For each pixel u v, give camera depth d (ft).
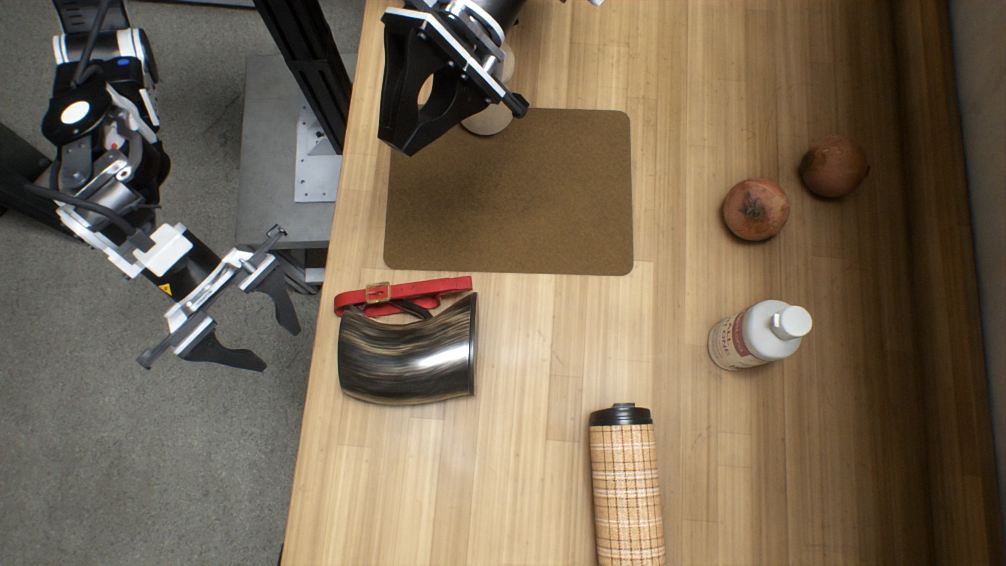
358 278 2.555
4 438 5.155
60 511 5.029
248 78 4.237
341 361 2.239
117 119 1.879
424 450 2.400
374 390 2.236
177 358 5.329
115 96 1.952
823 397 2.470
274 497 5.078
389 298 2.336
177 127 5.829
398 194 2.635
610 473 2.187
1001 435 2.159
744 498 2.376
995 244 2.254
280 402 5.256
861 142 2.731
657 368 2.487
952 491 2.275
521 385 2.463
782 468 2.404
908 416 2.457
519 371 2.476
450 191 2.641
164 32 6.061
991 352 2.232
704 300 2.555
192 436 5.181
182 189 5.687
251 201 4.031
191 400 5.249
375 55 2.796
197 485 5.091
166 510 5.043
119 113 1.875
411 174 2.657
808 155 2.545
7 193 4.514
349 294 2.371
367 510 2.346
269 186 4.057
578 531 2.340
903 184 2.687
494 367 2.478
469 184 2.650
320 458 2.387
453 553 2.315
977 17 2.436
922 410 2.463
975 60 2.428
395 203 2.625
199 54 6.011
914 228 2.607
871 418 2.453
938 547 2.321
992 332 2.235
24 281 5.466
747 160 2.703
